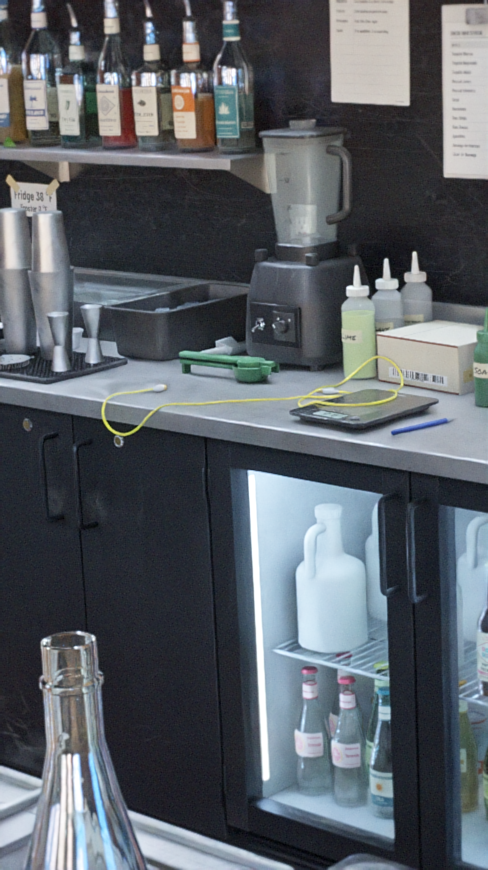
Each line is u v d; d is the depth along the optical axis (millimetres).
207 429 3496
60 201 4584
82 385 3800
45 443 3832
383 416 3353
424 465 3187
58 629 3921
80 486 3733
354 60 3931
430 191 3876
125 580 3760
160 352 3975
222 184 4237
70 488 3810
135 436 3660
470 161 3770
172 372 3876
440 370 3581
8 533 3964
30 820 2263
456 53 3748
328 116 4006
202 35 4187
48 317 3864
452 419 3368
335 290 3812
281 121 4092
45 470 3789
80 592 3854
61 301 3956
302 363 3822
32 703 4025
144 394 3695
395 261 3969
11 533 3957
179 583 3662
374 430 3336
